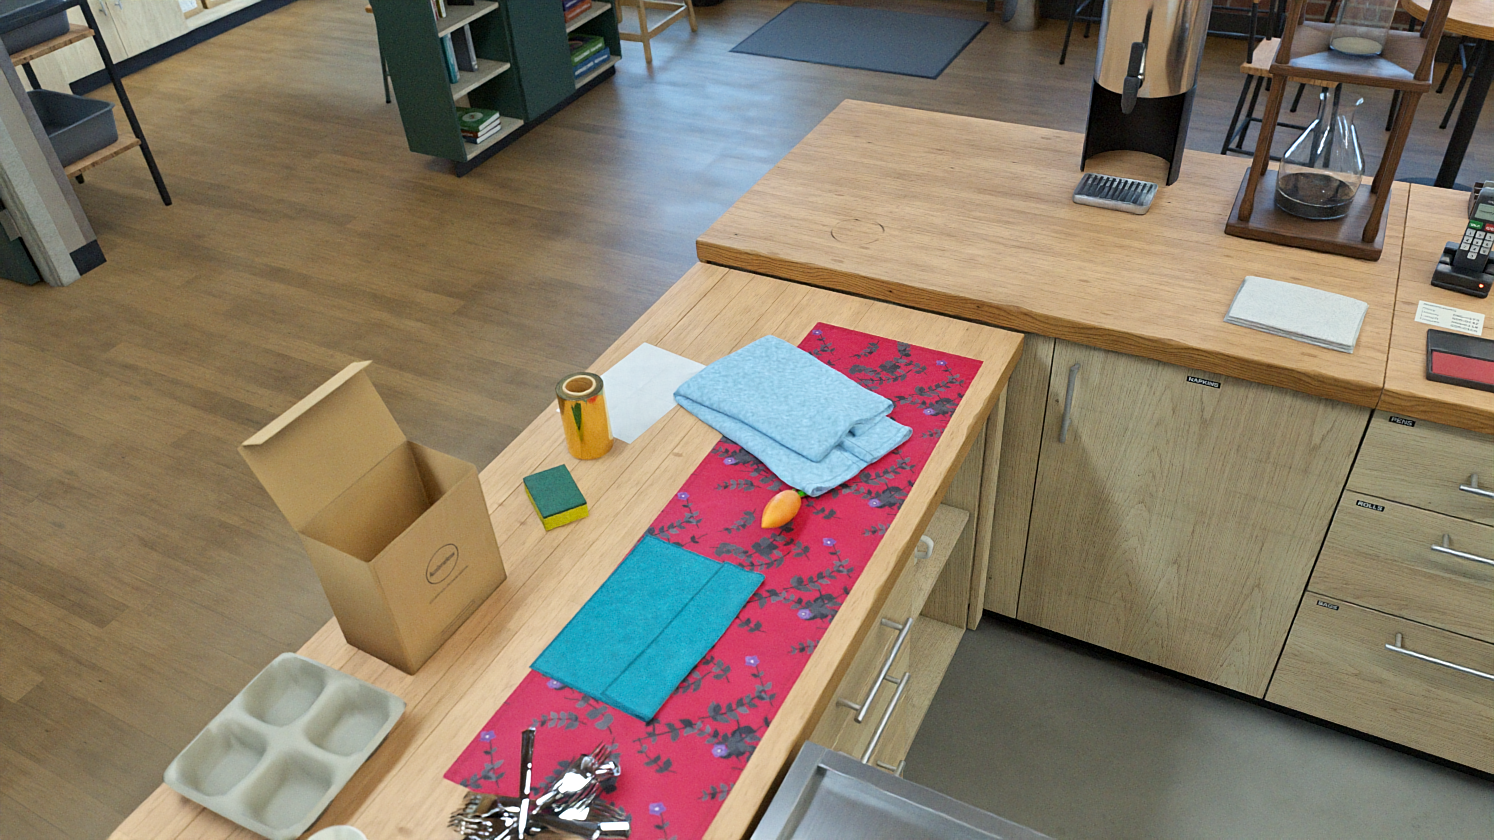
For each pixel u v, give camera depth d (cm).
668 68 541.2
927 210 225.5
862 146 250.5
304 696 144.3
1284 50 188.2
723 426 180.3
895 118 261.1
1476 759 208.4
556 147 478.0
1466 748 208.0
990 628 257.3
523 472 177.1
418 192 452.5
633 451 179.5
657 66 544.2
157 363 366.0
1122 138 239.5
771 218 226.9
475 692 143.5
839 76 520.0
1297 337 183.0
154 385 356.1
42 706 256.3
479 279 395.2
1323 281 196.6
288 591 280.5
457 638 150.8
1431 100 462.1
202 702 254.5
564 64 491.5
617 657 146.2
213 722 136.7
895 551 158.5
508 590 157.2
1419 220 210.8
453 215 434.7
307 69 572.3
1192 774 224.4
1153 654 232.2
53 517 308.5
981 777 227.0
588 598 155.1
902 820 126.0
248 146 500.1
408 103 448.7
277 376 355.7
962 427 179.0
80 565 292.6
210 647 267.4
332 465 142.0
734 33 573.5
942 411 182.4
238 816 126.3
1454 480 177.9
